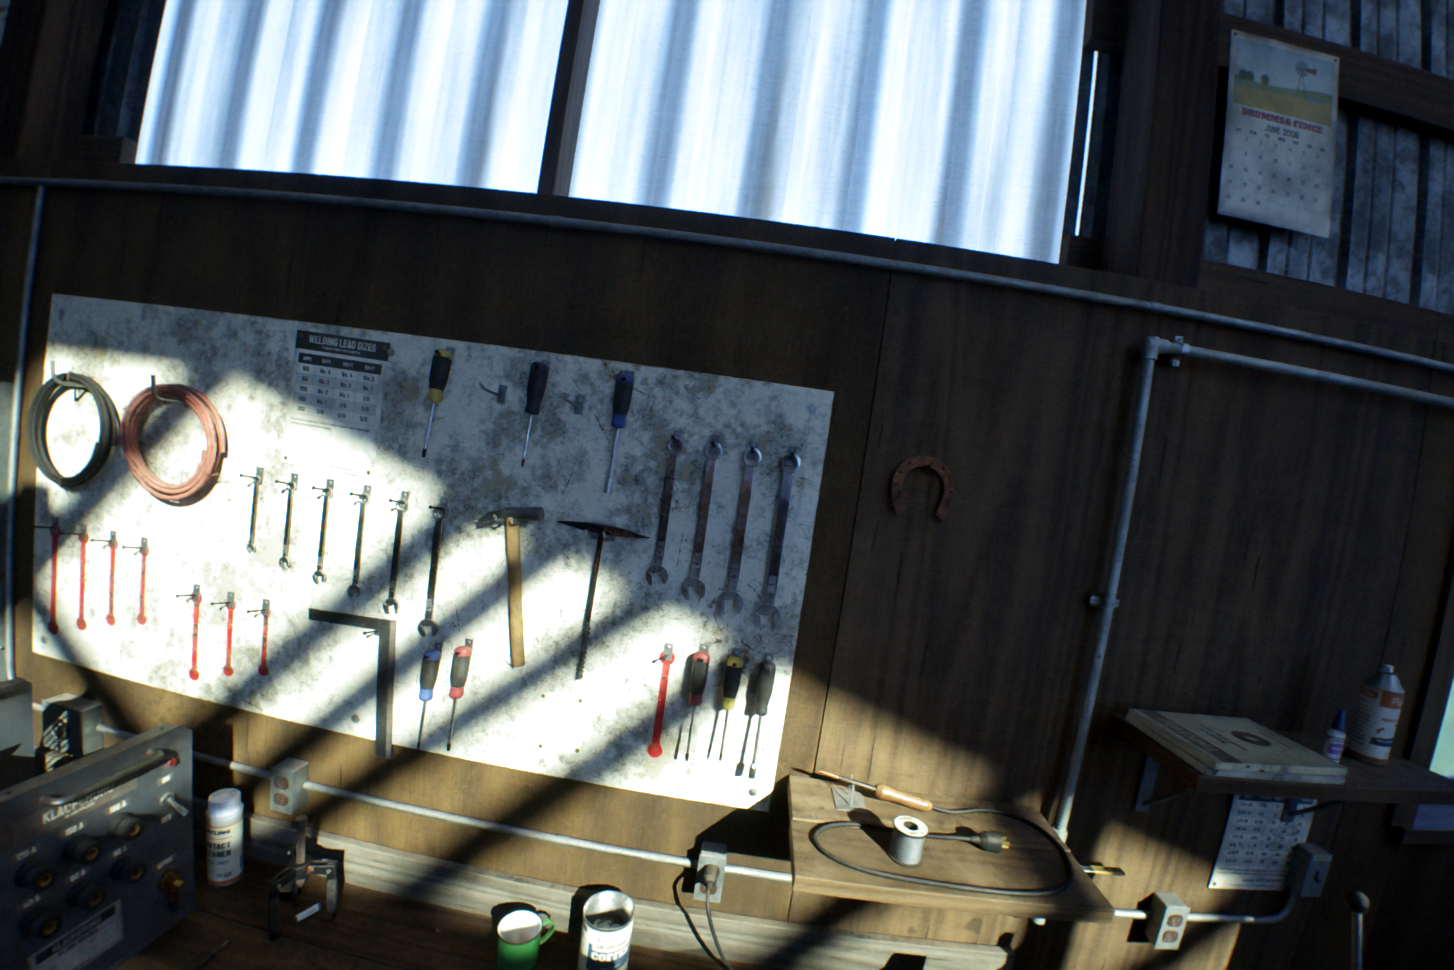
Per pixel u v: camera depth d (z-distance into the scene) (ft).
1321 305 3.887
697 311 3.573
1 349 3.779
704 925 3.657
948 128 4.072
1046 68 4.023
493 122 4.195
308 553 3.659
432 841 3.792
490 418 3.574
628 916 3.555
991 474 3.545
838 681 3.636
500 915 3.710
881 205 4.115
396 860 3.723
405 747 3.769
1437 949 3.553
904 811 3.378
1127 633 3.553
